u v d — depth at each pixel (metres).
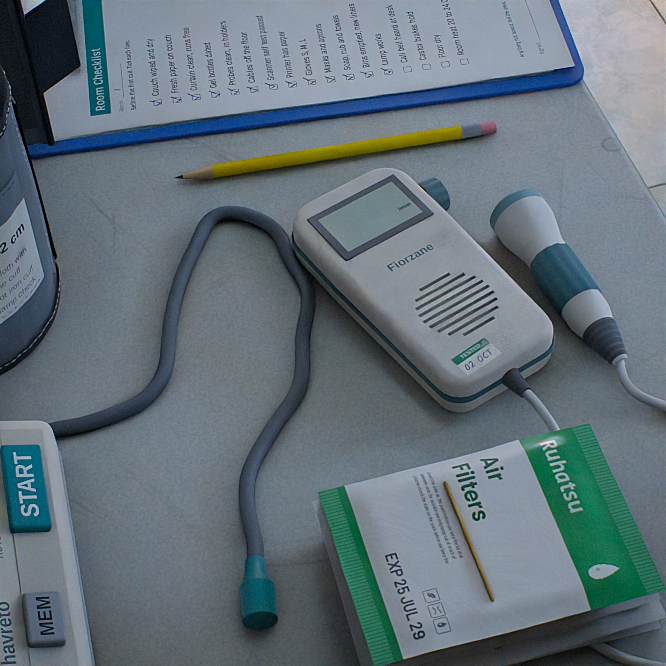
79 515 0.715
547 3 0.918
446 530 0.658
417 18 0.915
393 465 0.725
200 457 0.732
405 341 0.740
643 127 2.094
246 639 0.672
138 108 0.877
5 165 0.700
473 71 0.883
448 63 0.889
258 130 0.868
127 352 0.773
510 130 0.860
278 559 0.696
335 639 0.670
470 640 0.628
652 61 2.175
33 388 0.762
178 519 0.711
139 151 0.862
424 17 0.916
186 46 0.909
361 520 0.664
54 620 0.639
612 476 0.675
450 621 0.630
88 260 0.813
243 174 0.847
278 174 0.846
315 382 0.757
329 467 0.725
